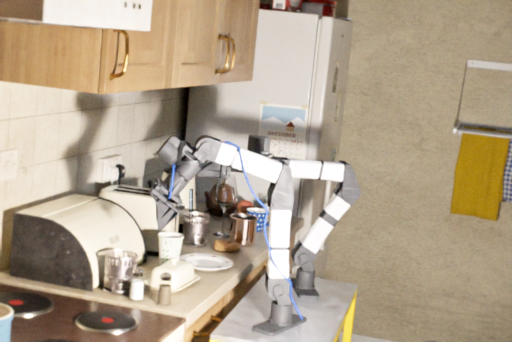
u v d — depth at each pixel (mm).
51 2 1741
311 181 3721
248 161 2416
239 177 3802
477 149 4379
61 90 2761
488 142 4364
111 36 2311
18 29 2356
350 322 3045
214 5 3099
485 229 4593
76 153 2922
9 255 2587
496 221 4573
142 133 3458
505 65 4454
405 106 4622
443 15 4516
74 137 2892
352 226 4774
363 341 4821
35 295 2350
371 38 4625
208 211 3608
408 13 4560
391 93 4633
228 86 3765
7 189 2526
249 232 3121
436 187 4632
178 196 2429
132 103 3321
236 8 3358
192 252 2975
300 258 2859
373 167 4705
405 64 4596
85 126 2960
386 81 4632
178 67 2829
